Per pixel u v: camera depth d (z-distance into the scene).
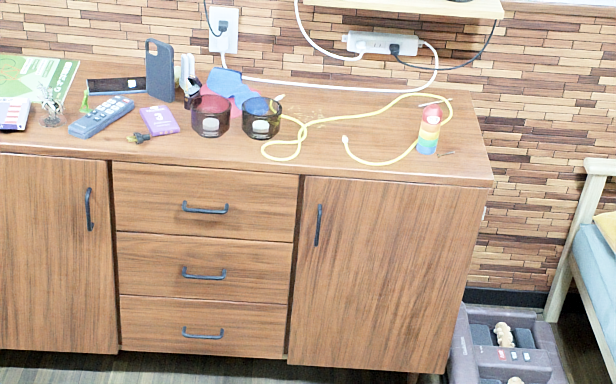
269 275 2.167
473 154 2.073
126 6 2.204
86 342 2.302
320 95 2.239
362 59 2.288
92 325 2.266
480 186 2.006
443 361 2.340
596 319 2.345
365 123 2.146
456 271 2.157
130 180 2.002
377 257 2.132
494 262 2.682
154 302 2.220
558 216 2.580
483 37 2.247
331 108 2.191
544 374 2.414
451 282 2.178
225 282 2.181
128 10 2.209
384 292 2.198
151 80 2.132
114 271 2.187
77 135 1.982
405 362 2.343
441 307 2.227
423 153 2.053
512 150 2.448
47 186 2.013
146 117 2.052
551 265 2.688
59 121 2.030
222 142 2.023
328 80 2.307
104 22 2.229
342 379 2.473
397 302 2.218
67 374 2.408
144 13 2.213
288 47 2.263
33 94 2.108
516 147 2.445
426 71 2.304
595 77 2.315
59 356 2.457
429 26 2.230
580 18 2.218
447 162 2.036
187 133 2.041
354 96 2.250
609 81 2.321
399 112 2.203
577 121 2.394
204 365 2.472
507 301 2.768
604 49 2.269
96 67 2.253
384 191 2.017
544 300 2.765
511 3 2.188
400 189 2.014
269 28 2.236
